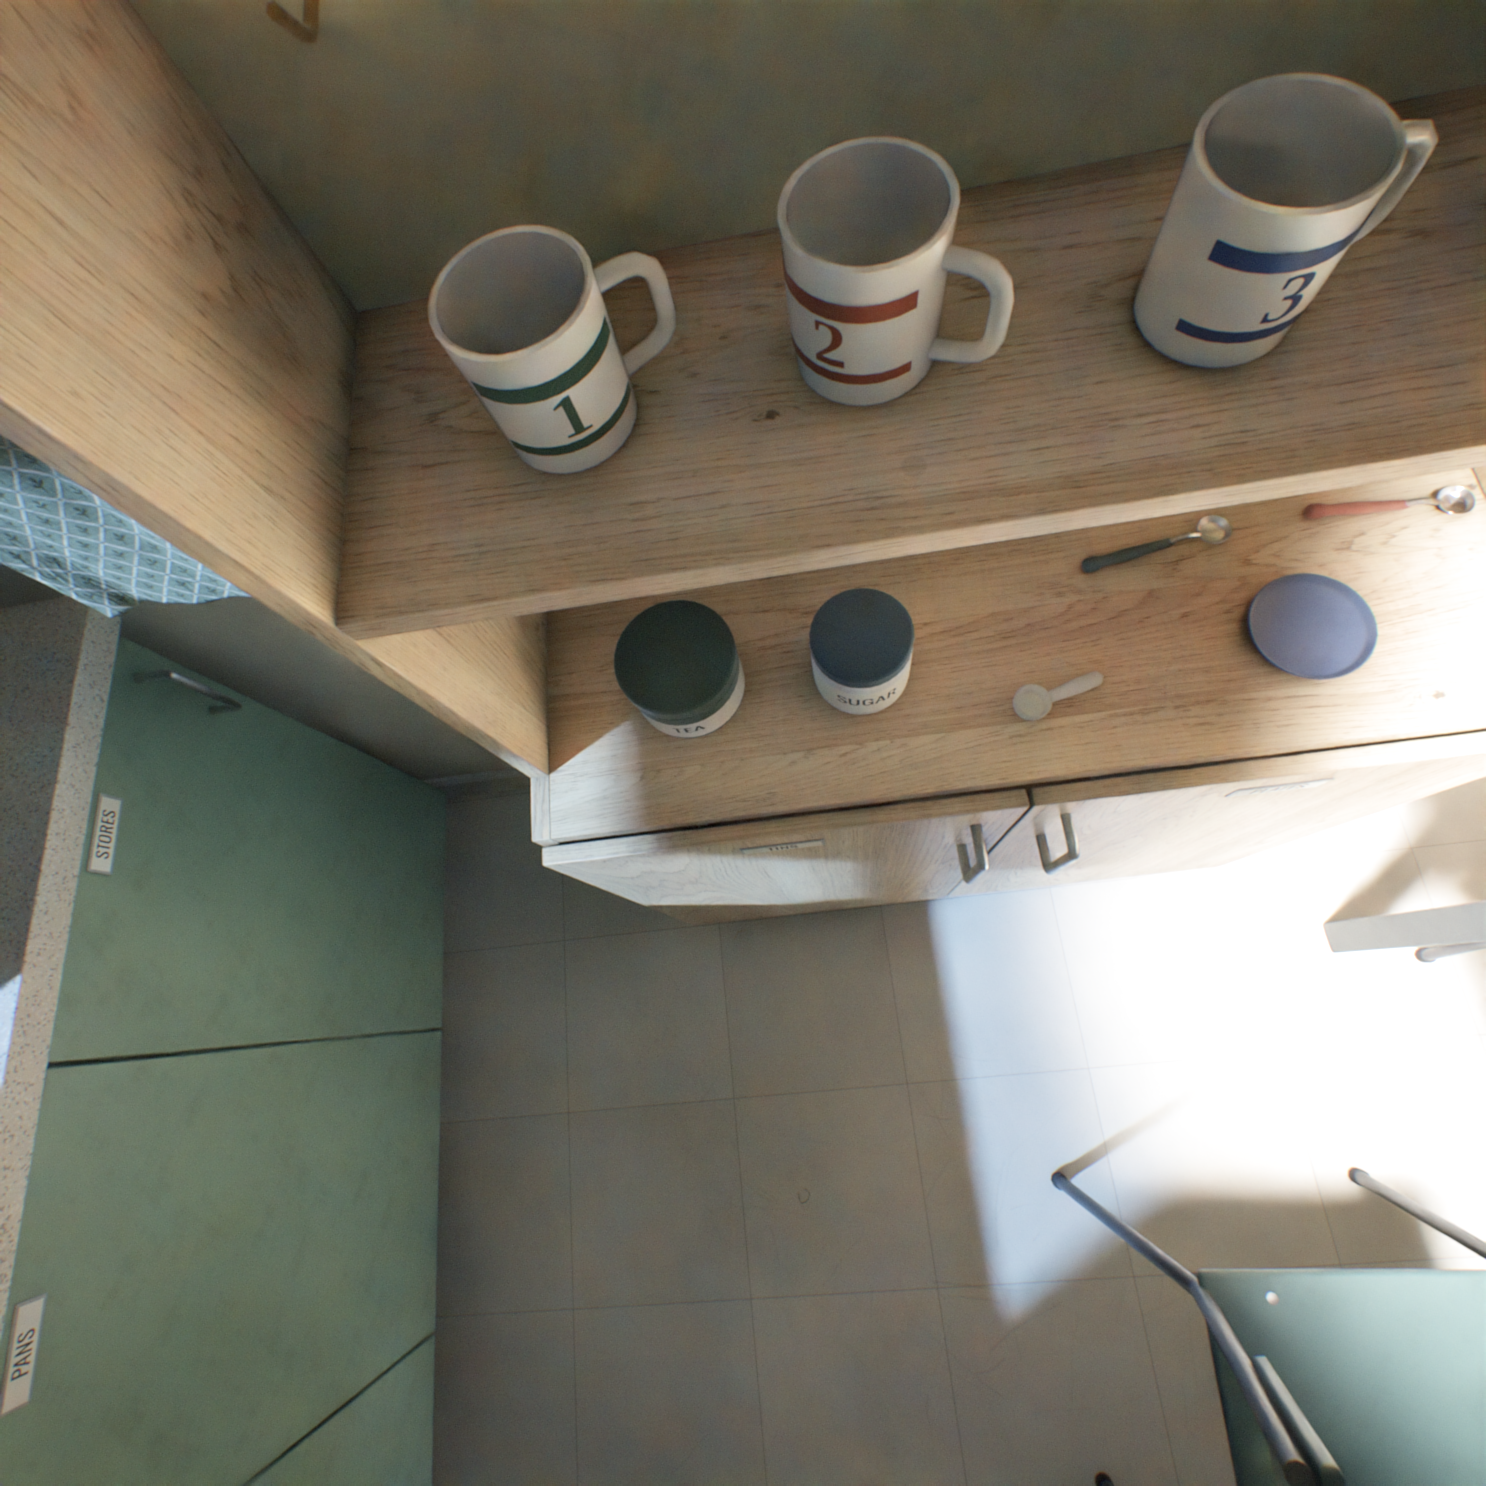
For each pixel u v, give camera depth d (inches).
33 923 28.05
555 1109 57.66
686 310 18.89
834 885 43.09
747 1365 51.28
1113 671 27.99
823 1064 56.02
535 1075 58.58
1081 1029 54.37
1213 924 55.16
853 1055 55.92
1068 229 18.01
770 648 30.12
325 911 45.66
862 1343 50.76
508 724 26.65
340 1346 42.12
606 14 14.91
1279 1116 51.24
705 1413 50.83
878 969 57.40
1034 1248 50.98
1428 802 55.55
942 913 57.93
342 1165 44.19
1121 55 16.42
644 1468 50.41
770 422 17.59
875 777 28.06
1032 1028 54.82
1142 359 16.73
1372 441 15.46
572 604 17.61
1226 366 16.19
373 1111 47.56
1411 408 15.55
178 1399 32.43
